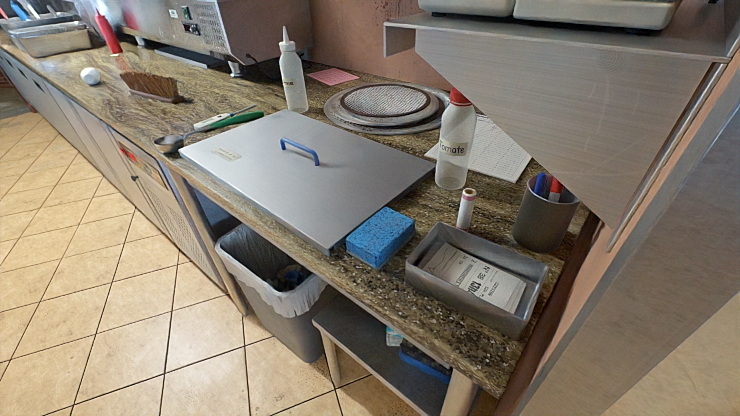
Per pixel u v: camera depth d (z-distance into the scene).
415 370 0.813
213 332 1.386
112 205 2.132
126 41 1.953
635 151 0.226
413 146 0.796
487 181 0.667
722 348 0.165
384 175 0.663
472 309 0.411
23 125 3.245
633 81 0.208
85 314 1.477
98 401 1.183
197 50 1.349
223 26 1.083
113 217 2.031
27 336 1.399
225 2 1.059
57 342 1.372
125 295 1.554
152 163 1.020
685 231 0.149
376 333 0.895
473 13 0.275
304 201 0.602
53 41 1.691
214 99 1.105
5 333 1.413
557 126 0.250
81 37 1.764
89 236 1.898
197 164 0.735
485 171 0.689
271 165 0.709
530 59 0.239
